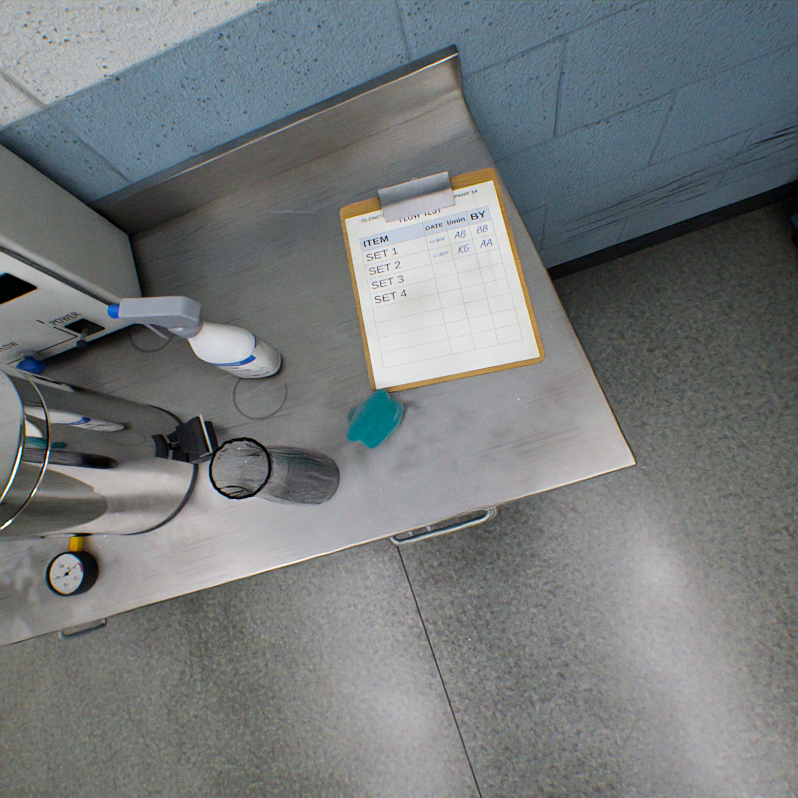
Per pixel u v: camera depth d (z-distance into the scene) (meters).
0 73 0.596
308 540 0.711
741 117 1.059
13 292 0.658
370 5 0.635
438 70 0.725
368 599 1.546
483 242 0.729
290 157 0.806
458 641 1.469
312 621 1.570
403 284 0.744
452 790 1.402
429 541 1.537
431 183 0.750
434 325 0.722
